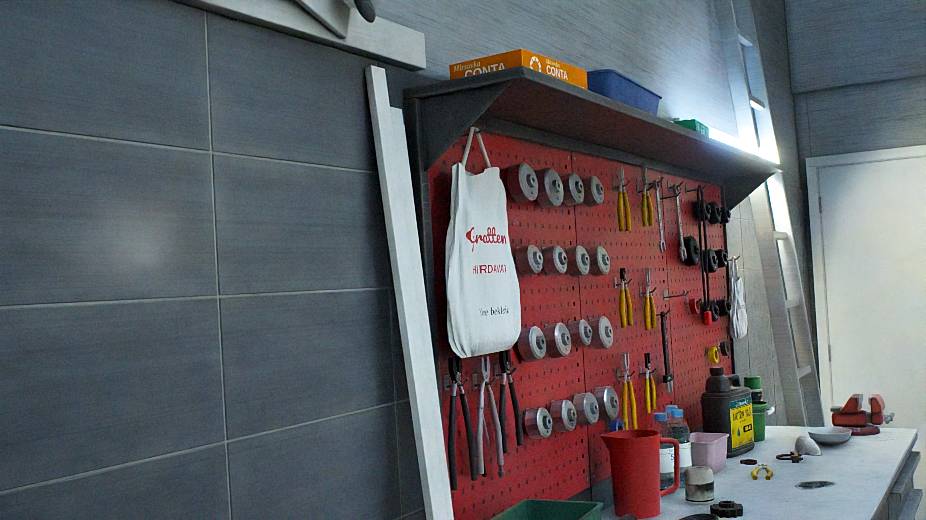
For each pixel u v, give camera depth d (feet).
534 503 6.094
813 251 16.191
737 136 12.779
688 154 9.058
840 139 16.015
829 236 16.097
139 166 3.949
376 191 5.414
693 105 11.077
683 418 9.711
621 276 8.232
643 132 7.519
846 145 15.964
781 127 15.328
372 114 5.351
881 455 9.086
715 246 11.123
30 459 3.420
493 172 6.095
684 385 9.802
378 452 5.272
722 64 12.356
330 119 5.089
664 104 10.142
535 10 7.493
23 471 3.391
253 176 4.546
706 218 10.360
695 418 10.060
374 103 5.343
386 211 5.304
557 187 6.963
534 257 6.614
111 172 3.822
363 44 5.282
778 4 15.842
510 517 5.854
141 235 3.937
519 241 6.772
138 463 3.850
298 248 4.799
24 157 3.479
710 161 9.725
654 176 9.391
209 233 4.274
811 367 12.409
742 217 12.571
